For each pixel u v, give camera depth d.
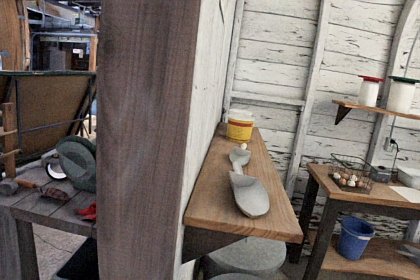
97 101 0.439
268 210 0.640
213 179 0.783
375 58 1.833
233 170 0.878
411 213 1.491
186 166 0.525
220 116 1.937
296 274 1.977
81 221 0.854
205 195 0.675
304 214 1.979
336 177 1.656
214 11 0.623
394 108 1.643
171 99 0.426
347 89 1.914
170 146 0.447
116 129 0.448
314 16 1.809
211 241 0.648
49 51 10.088
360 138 1.996
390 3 1.725
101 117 0.446
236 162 0.820
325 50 1.873
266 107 2.009
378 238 2.028
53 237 2.011
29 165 3.246
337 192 1.471
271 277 1.281
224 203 0.646
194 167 0.676
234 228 0.565
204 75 0.603
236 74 1.968
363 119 1.959
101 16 0.402
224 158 0.992
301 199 2.174
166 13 0.392
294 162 1.997
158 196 0.474
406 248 1.840
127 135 0.449
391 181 1.769
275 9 1.825
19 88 2.272
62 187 1.056
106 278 0.538
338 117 1.831
